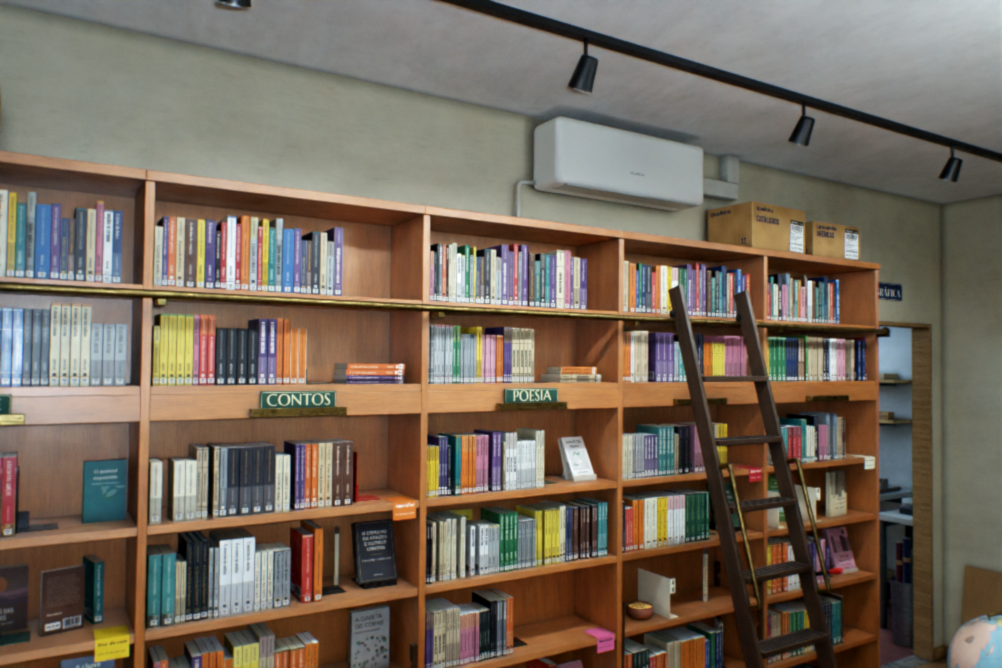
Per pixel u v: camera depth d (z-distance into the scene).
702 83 2.842
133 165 2.434
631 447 3.156
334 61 2.667
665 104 3.076
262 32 2.437
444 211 2.668
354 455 2.584
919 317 4.761
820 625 2.991
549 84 2.867
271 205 2.512
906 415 6.125
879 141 3.553
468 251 2.769
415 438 2.653
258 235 2.376
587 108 3.133
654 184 3.341
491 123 3.141
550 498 3.245
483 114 3.122
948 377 4.853
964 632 2.033
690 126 3.357
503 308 2.730
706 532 3.371
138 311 2.256
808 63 2.644
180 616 2.234
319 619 2.710
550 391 2.892
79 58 2.360
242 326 2.590
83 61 2.365
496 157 3.151
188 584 2.249
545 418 3.240
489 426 3.094
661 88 2.897
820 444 3.801
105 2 2.242
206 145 2.551
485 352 2.794
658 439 3.234
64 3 2.251
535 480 2.904
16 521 2.058
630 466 3.151
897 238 4.652
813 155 3.801
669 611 3.239
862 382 3.948
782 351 3.667
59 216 2.094
